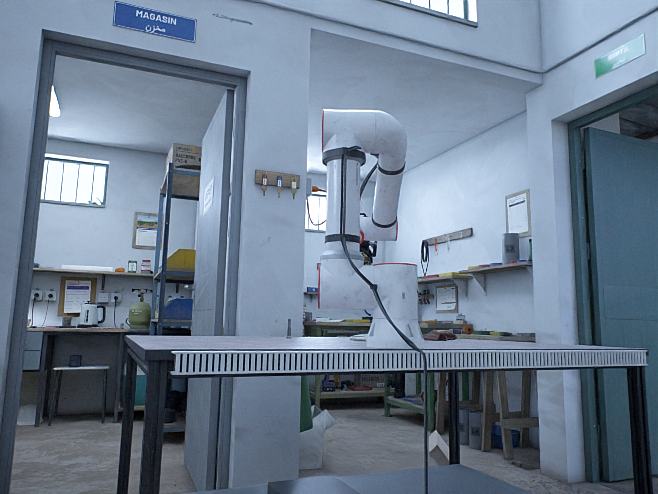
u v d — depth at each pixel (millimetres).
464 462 3246
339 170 1359
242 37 2529
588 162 3147
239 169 2518
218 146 2753
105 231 4919
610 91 2788
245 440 2282
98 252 4872
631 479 2949
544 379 3064
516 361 1340
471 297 4472
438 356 1251
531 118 3326
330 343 1508
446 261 4857
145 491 993
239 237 2474
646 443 1546
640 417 1549
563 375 2941
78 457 3184
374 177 5917
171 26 2400
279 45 2599
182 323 3698
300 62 2631
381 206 1593
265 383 2349
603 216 3115
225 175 2572
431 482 2049
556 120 3180
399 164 1464
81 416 4521
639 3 2665
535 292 3182
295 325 2438
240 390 2303
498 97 3792
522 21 3257
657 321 3191
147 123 4428
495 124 4299
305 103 2611
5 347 1991
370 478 2086
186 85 3698
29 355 4081
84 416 4524
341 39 2783
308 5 2692
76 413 4629
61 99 3977
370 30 2804
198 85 3695
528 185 3936
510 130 4170
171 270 3721
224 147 2589
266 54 2566
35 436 3724
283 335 2410
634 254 3184
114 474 2849
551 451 2975
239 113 2556
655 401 3091
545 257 3128
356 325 5233
